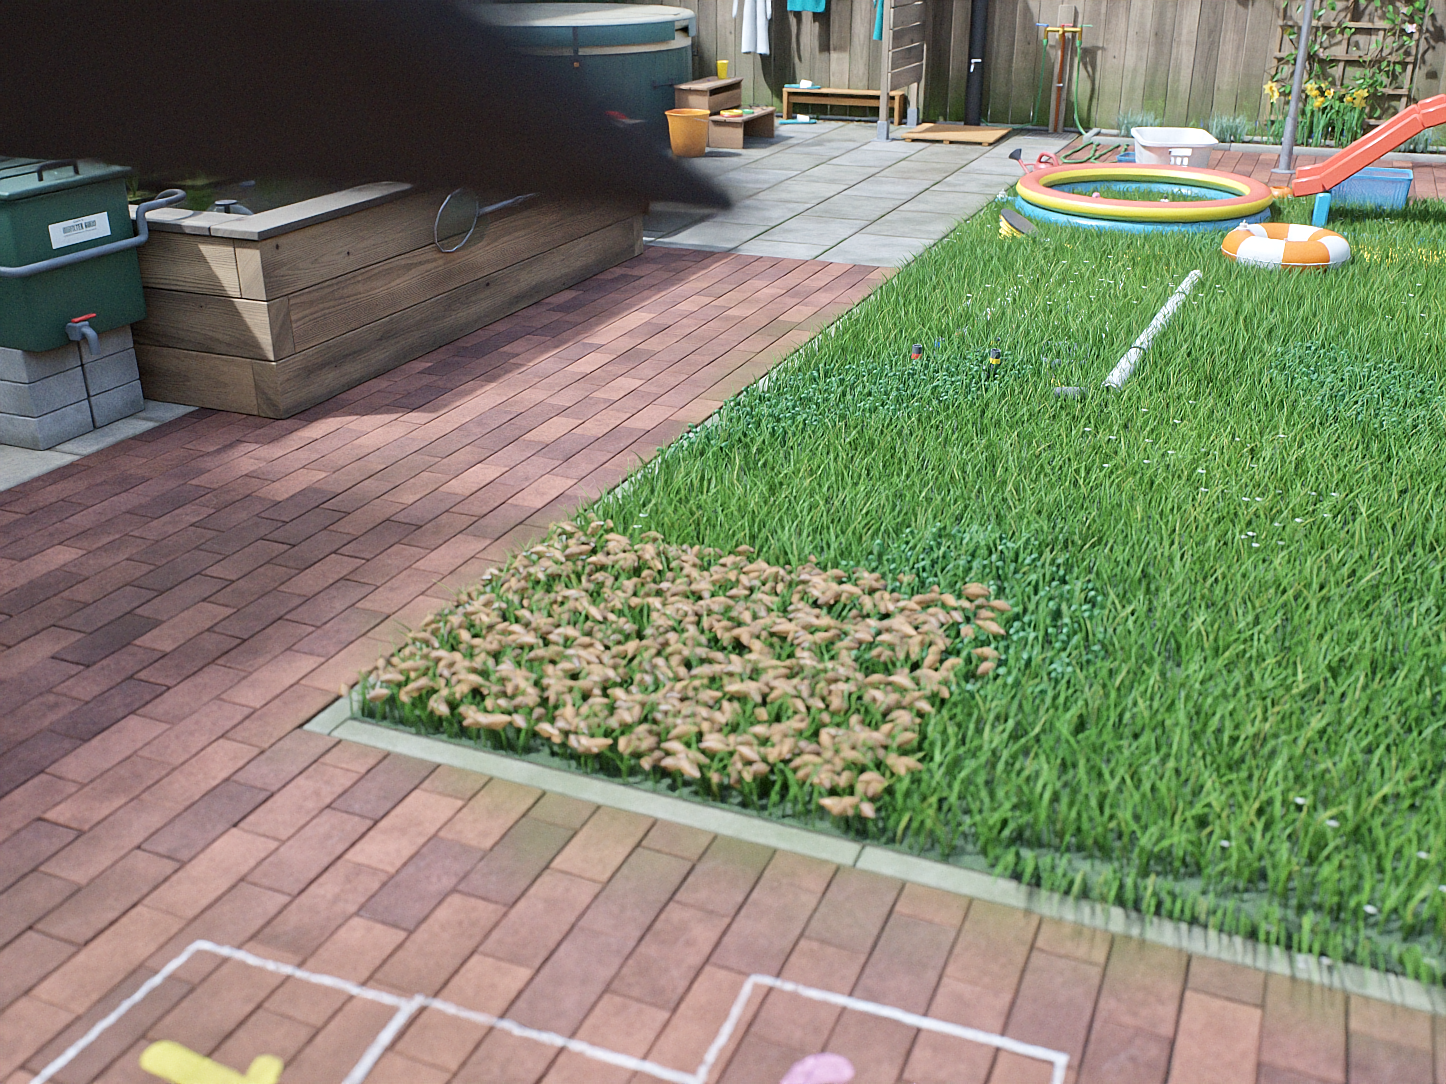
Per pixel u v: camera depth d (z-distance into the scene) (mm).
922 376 4307
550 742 2515
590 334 4960
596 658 2652
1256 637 2704
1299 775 2385
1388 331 4632
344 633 2903
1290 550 3259
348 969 1979
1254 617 2866
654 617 2821
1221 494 3399
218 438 3987
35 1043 1850
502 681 2611
